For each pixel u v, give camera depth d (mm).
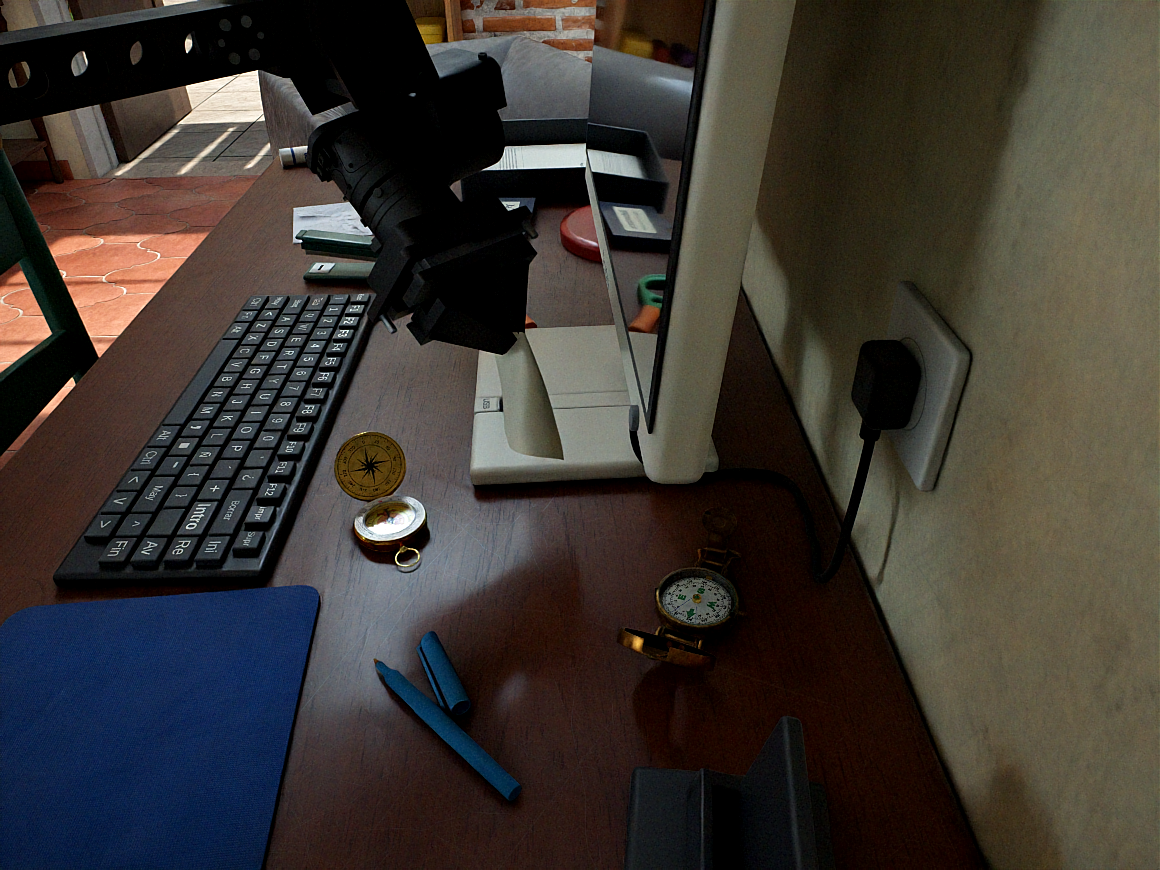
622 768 435
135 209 3254
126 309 2550
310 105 529
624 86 556
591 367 732
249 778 428
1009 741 376
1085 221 311
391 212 512
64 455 665
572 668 488
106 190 3439
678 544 573
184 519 581
